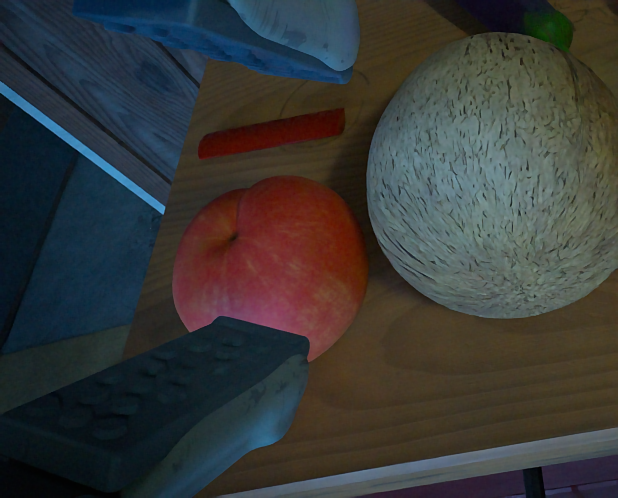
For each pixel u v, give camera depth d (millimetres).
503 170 200
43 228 1855
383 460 255
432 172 207
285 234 252
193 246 263
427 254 215
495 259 208
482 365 266
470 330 277
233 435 74
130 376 74
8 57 671
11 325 1687
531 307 227
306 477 261
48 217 1883
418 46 410
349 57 89
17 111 1889
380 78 403
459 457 247
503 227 203
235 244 254
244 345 87
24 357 1596
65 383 1502
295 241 252
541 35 336
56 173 1956
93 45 667
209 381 75
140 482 62
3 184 1773
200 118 439
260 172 385
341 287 260
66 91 720
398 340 285
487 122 205
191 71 710
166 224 383
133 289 1622
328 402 278
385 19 441
